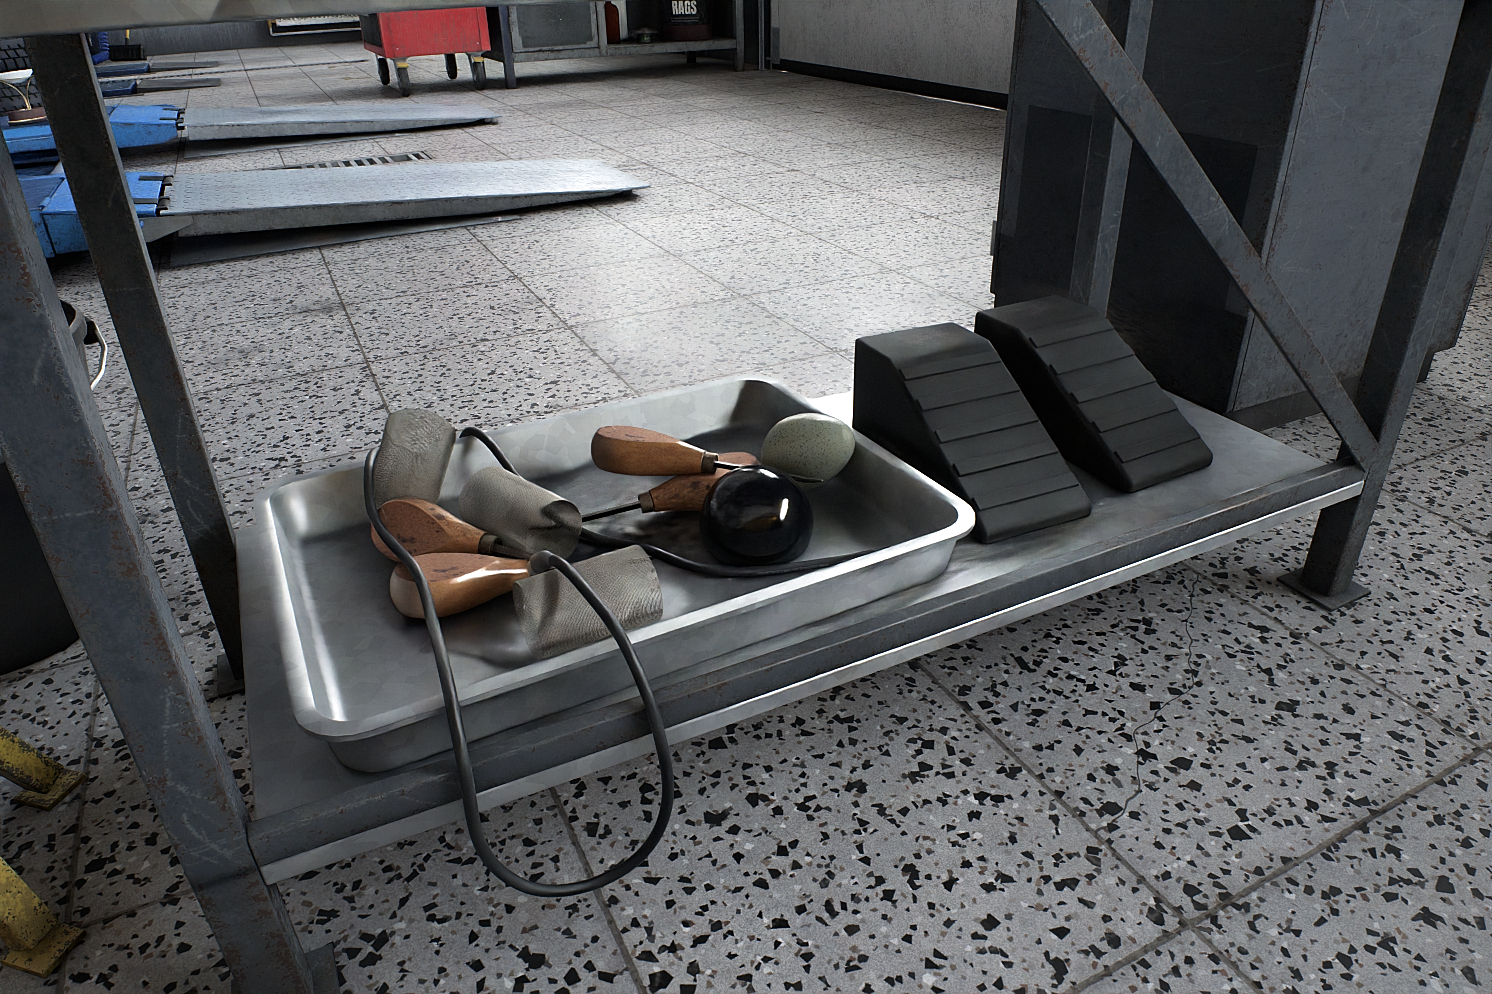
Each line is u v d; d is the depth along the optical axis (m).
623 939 0.563
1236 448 0.835
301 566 0.692
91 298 1.709
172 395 0.659
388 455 0.685
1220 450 0.832
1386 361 0.743
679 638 0.569
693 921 0.573
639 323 1.511
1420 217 0.694
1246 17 0.928
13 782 0.648
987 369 0.789
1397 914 0.562
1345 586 0.844
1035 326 0.839
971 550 0.701
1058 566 0.645
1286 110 0.915
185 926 0.572
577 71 5.021
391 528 0.677
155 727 0.410
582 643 0.592
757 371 1.328
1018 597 0.638
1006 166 1.287
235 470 1.100
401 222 2.132
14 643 0.774
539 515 0.723
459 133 3.261
